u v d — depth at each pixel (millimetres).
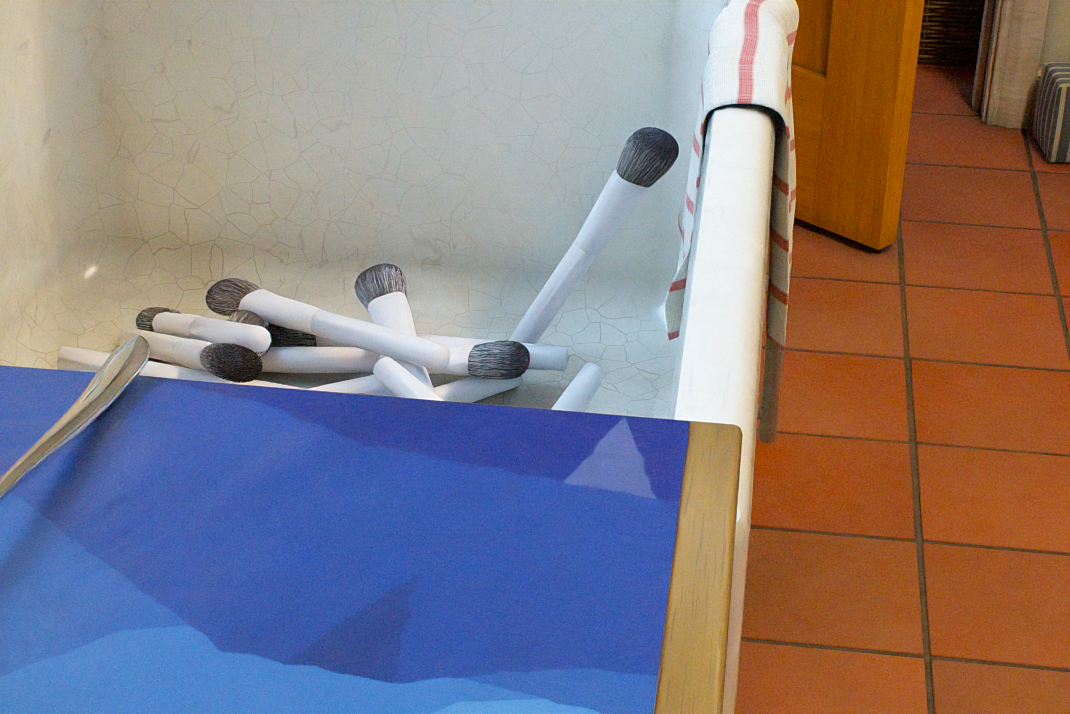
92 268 1267
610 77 1178
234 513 585
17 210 1169
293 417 632
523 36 1173
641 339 1224
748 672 1974
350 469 607
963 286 2692
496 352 1132
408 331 1139
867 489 2261
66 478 600
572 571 563
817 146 2766
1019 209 2903
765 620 2048
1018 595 2093
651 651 533
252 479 601
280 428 626
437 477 604
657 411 1149
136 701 512
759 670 1977
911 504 2236
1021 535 2188
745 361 759
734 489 604
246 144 1229
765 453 2322
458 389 1143
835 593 2090
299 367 1165
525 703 514
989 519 2213
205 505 589
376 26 1181
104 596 550
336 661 527
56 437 599
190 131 1229
